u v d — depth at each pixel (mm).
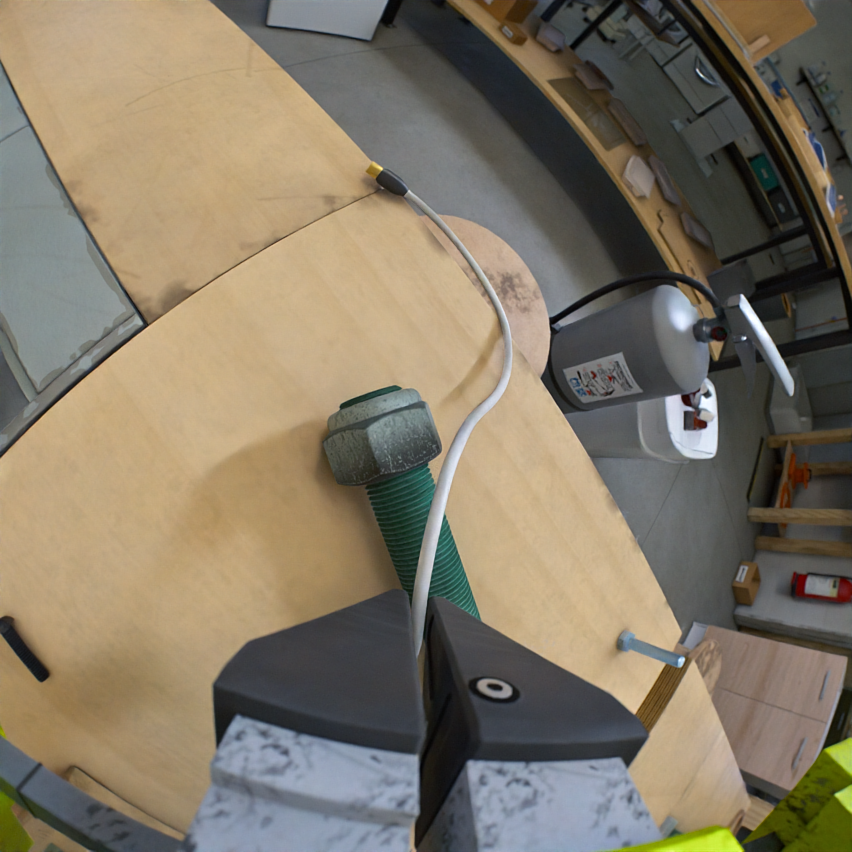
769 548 1840
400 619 71
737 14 589
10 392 140
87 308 106
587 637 185
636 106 1999
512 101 1353
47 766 74
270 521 128
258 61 140
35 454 95
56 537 95
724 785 300
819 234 974
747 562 1766
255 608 122
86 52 101
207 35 129
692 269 1199
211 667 112
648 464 1392
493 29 956
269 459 131
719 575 1662
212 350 126
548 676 52
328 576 134
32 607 87
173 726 101
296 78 944
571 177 1423
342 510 139
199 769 101
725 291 1231
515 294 525
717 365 1221
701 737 253
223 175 131
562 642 177
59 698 84
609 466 1282
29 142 92
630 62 2245
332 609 133
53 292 100
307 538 133
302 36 967
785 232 2988
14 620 82
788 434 2011
